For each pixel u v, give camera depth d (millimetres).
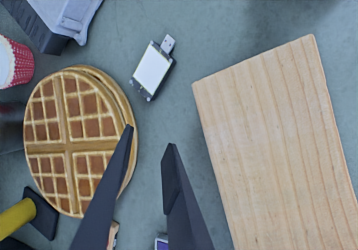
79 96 276
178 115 275
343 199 145
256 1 230
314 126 146
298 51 144
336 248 150
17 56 320
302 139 149
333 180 146
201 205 279
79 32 302
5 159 406
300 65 145
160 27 270
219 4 243
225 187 173
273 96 152
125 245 329
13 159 398
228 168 170
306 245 156
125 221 324
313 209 152
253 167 163
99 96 266
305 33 218
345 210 145
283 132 153
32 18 286
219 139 170
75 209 306
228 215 175
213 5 245
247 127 161
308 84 144
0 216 335
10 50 312
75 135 289
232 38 243
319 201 150
